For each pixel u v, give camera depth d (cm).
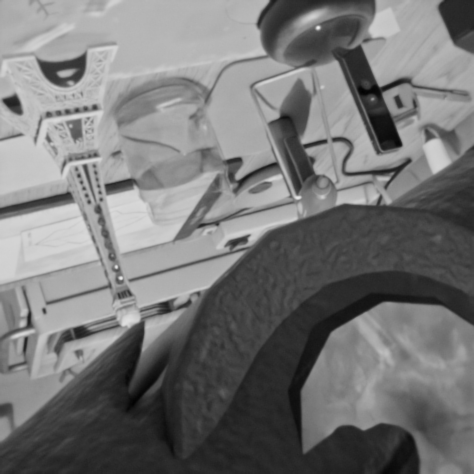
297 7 52.7
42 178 69.8
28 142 62.0
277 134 74.8
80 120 56.6
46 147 53.9
